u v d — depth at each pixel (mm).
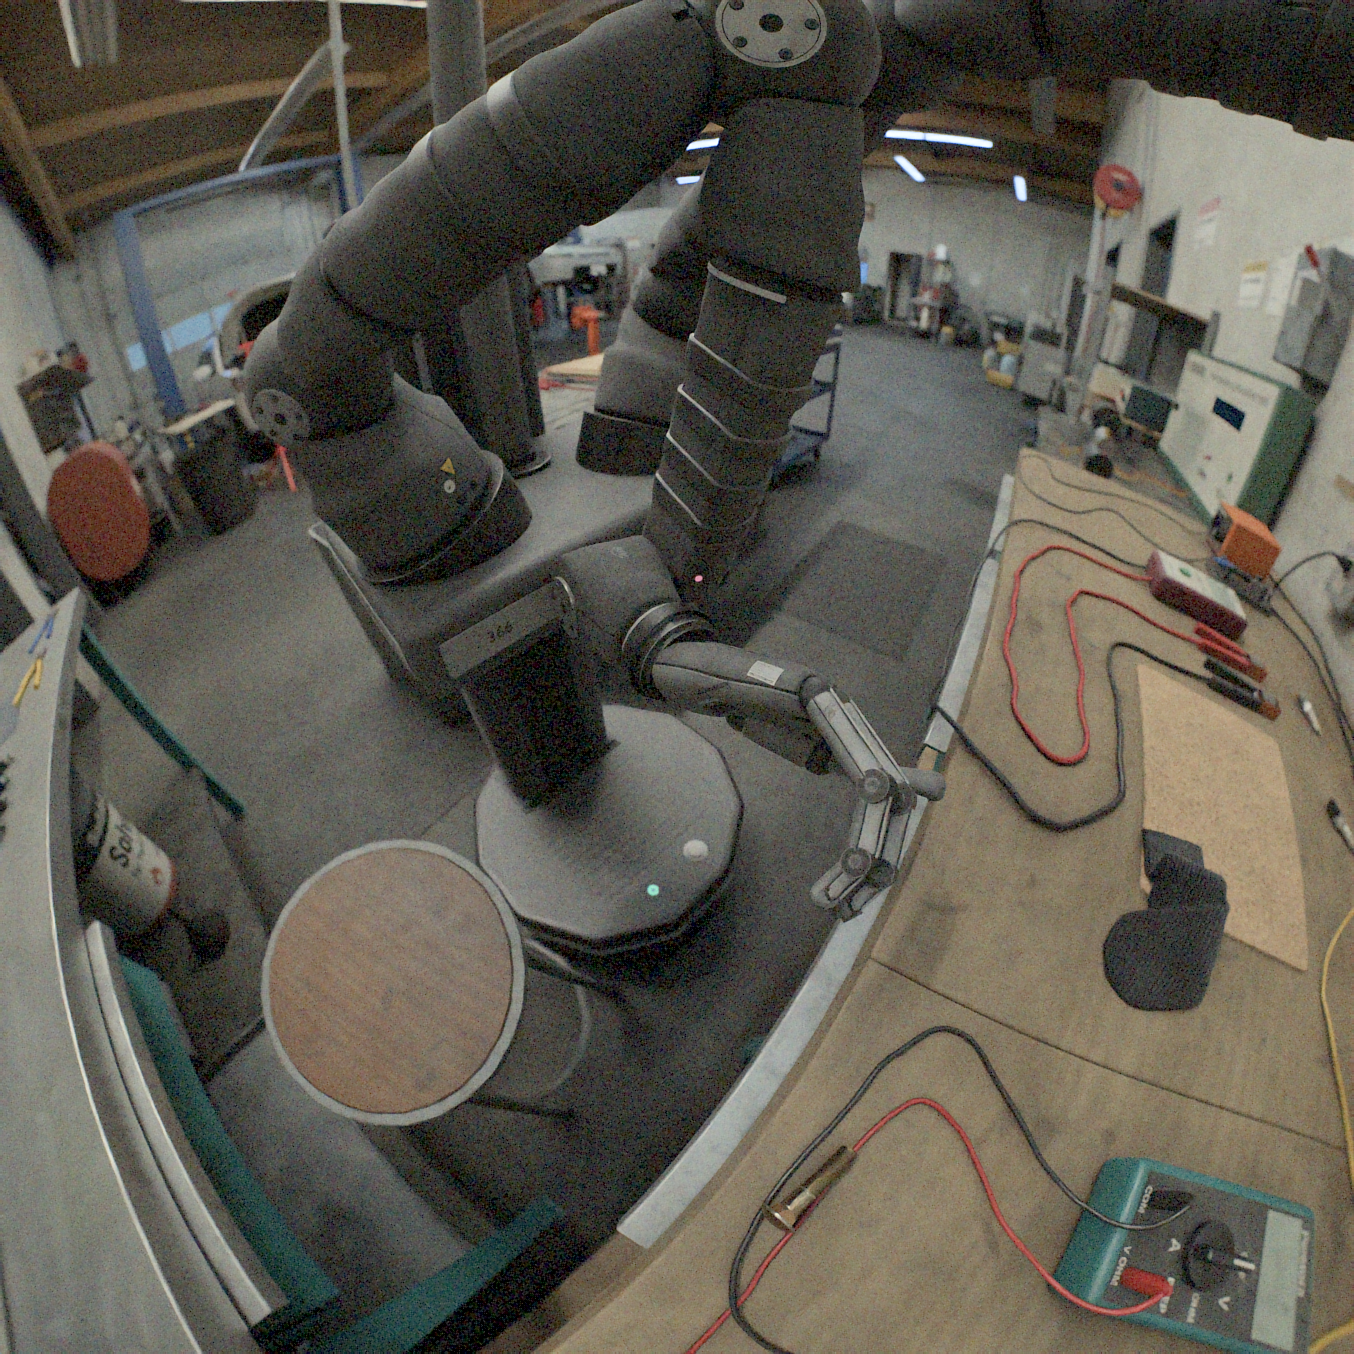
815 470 2943
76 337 3577
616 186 165
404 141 5982
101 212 2611
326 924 468
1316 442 422
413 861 539
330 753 1452
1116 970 203
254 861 1142
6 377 1206
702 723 1520
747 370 230
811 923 1052
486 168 146
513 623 391
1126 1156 114
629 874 925
